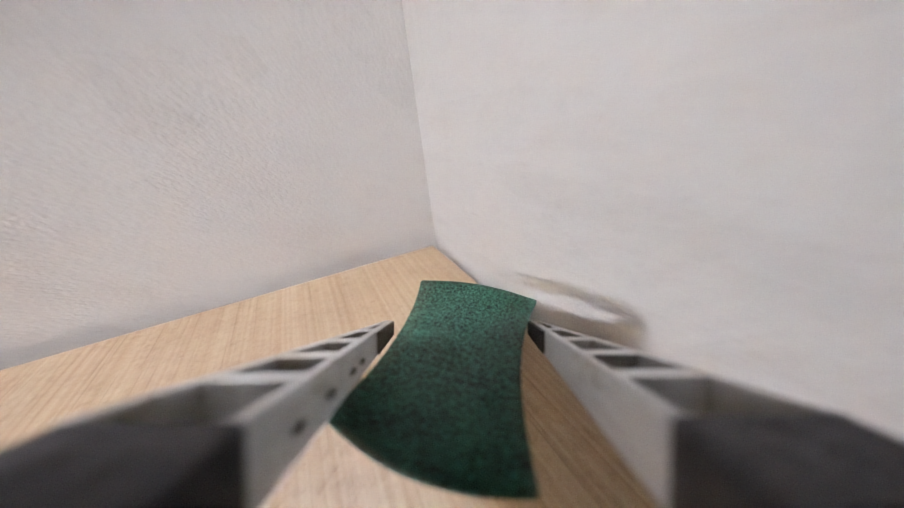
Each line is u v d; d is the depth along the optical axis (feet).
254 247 0.533
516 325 0.279
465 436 0.182
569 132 0.248
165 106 0.310
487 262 0.620
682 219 0.206
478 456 0.171
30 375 0.391
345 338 0.232
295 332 0.484
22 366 0.405
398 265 0.721
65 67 0.253
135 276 0.447
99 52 0.257
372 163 0.531
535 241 0.398
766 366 0.213
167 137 0.332
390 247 0.807
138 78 0.283
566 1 0.191
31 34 0.231
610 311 0.340
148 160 0.339
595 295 0.348
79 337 0.478
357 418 0.193
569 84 0.223
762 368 0.216
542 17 0.212
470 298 0.322
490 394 0.209
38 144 0.280
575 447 0.321
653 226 0.229
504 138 0.330
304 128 0.411
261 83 0.341
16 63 0.238
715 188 0.178
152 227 0.403
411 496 0.275
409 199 0.680
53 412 0.344
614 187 0.240
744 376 0.234
